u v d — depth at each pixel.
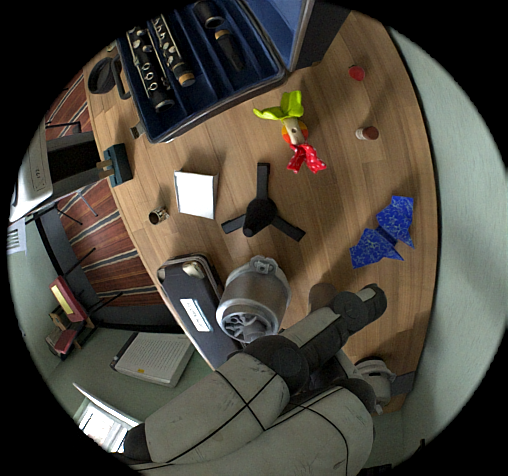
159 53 0.235
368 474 0.424
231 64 0.245
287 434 0.055
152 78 0.248
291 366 0.082
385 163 0.292
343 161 0.308
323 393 0.073
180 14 0.198
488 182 0.148
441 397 0.290
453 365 0.267
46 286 1.720
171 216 0.409
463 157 0.188
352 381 0.082
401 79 0.221
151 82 0.251
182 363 1.260
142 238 0.449
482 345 0.178
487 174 0.146
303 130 0.261
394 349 0.453
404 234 0.321
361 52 0.216
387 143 0.278
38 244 1.682
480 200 0.176
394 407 0.596
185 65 0.238
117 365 1.310
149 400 1.077
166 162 0.362
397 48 0.205
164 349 1.391
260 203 0.336
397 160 0.285
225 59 0.255
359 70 0.217
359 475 0.429
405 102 0.238
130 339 1.597
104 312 2.060
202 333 0.458
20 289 1.326
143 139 0.348
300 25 0.101
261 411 0.062
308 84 0.264
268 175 0.334
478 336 0.194
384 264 0.366
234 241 0.406
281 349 0.085
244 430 0.054
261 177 0.334
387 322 0.420
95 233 1.525
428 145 0.258
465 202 0.217
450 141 0.207
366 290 0.131
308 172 0.327
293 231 0.363
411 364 0.471
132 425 0.898
